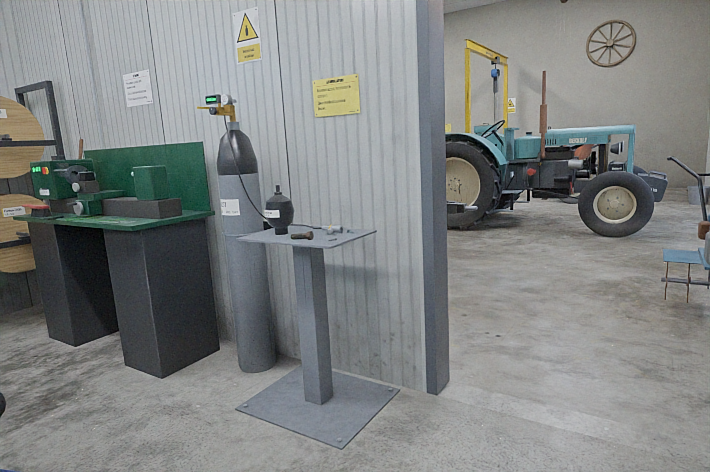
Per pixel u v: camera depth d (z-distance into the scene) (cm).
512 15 1026.8
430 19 184.6
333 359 245.3
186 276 253.5
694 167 902.0
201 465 175.2
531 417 193.8
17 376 257.2
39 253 294.8
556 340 265.3
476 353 254.5
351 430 190.0
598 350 250.3
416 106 193.1
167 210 243.5
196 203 268.2
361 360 234.9
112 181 311.4
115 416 211.8
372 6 195.4
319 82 216.5
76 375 254.4
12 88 361.3
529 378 225.2
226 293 282.8
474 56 1087.7
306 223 237.7
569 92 994.5
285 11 219.9
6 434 202.4
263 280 240.6
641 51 912.9
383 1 192.3
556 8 978.2
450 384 223.6
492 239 540.5
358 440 184.9
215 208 273.6
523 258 448.4
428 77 187.6
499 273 402.9
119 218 252.9
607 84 954.2
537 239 527.7
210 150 266.5
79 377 251.9
